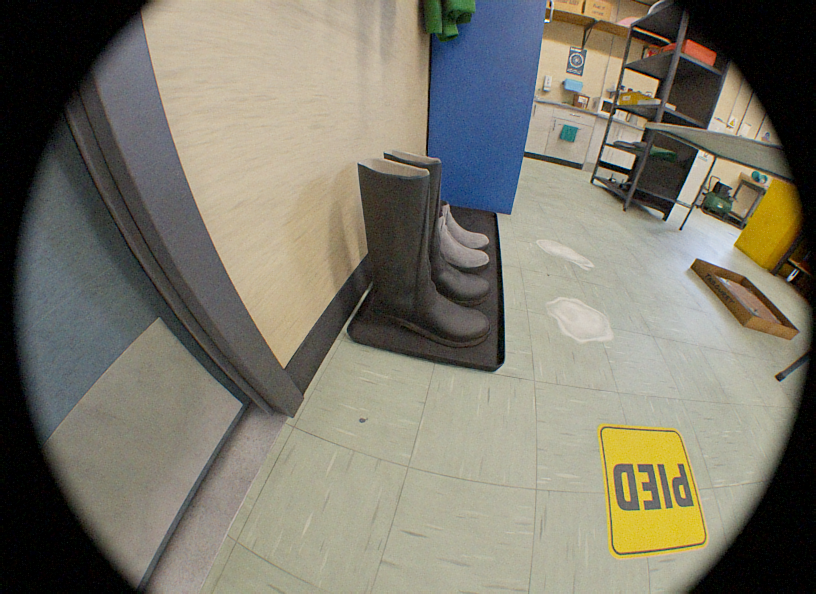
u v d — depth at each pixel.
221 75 0.157
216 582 0.184
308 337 0.446
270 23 0.174
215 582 0.183
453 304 0.569
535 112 2.667
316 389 0.466
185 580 0.169
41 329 0.094
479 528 0.284
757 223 1.164
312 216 0.394
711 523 0.195
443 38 0.671
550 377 0.490
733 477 0.238
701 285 0.804
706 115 0.927
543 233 1.051
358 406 0.444
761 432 0.280
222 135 0.189
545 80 2.621
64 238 0.108
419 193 0.373
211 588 0.175
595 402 0.434
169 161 0.139
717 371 0.446
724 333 0.560
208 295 0.215
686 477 0.274
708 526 0.194
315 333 0.469
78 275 0.126
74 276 0.122
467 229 1.020
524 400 0.452
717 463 0.272
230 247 0.245
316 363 0.490
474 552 0.257
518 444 0.385
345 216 0.509
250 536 0.249
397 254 0.449
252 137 0.228
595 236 1.086
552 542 0.253
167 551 0.191
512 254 0.883
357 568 0.238
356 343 0.561
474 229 1.023
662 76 1.237
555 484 0.323
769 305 0.631
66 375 0.116
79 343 0.131
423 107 0.896
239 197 0.239
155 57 0.094
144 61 0.084
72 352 0.123
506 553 0.251
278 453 0.361
